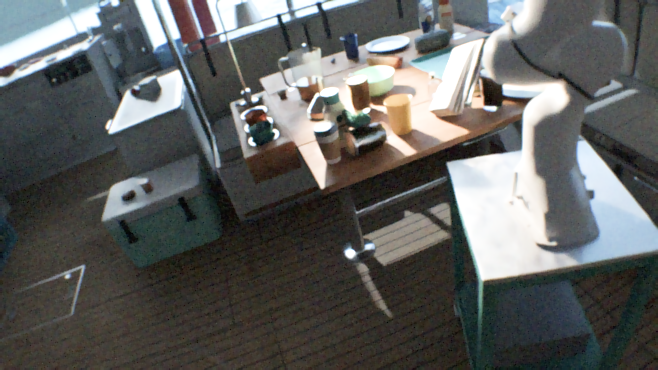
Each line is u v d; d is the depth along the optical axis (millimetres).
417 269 1682
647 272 710
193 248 2110
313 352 1459
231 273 1896
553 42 575
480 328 820
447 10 1734
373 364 1369
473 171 989
